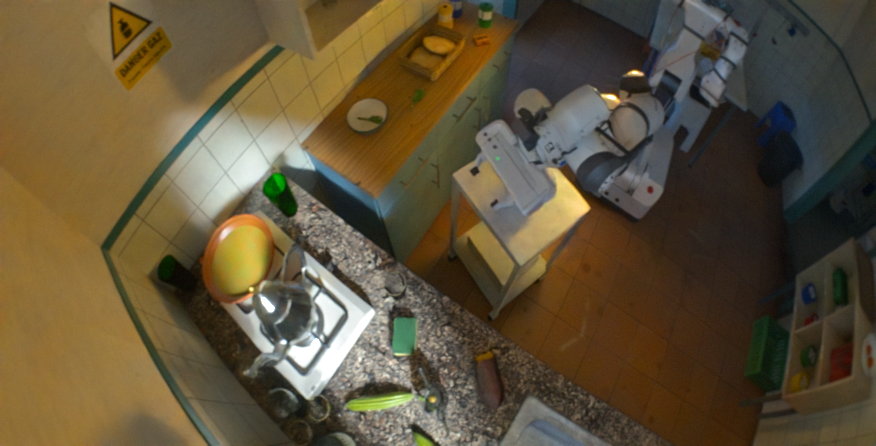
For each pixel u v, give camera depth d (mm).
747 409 1431
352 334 897
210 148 950
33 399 184
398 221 1548
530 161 1048
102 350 415
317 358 853
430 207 1848
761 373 1376
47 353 262
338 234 1102
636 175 1785
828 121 1499
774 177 2011
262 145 1152
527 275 1721
